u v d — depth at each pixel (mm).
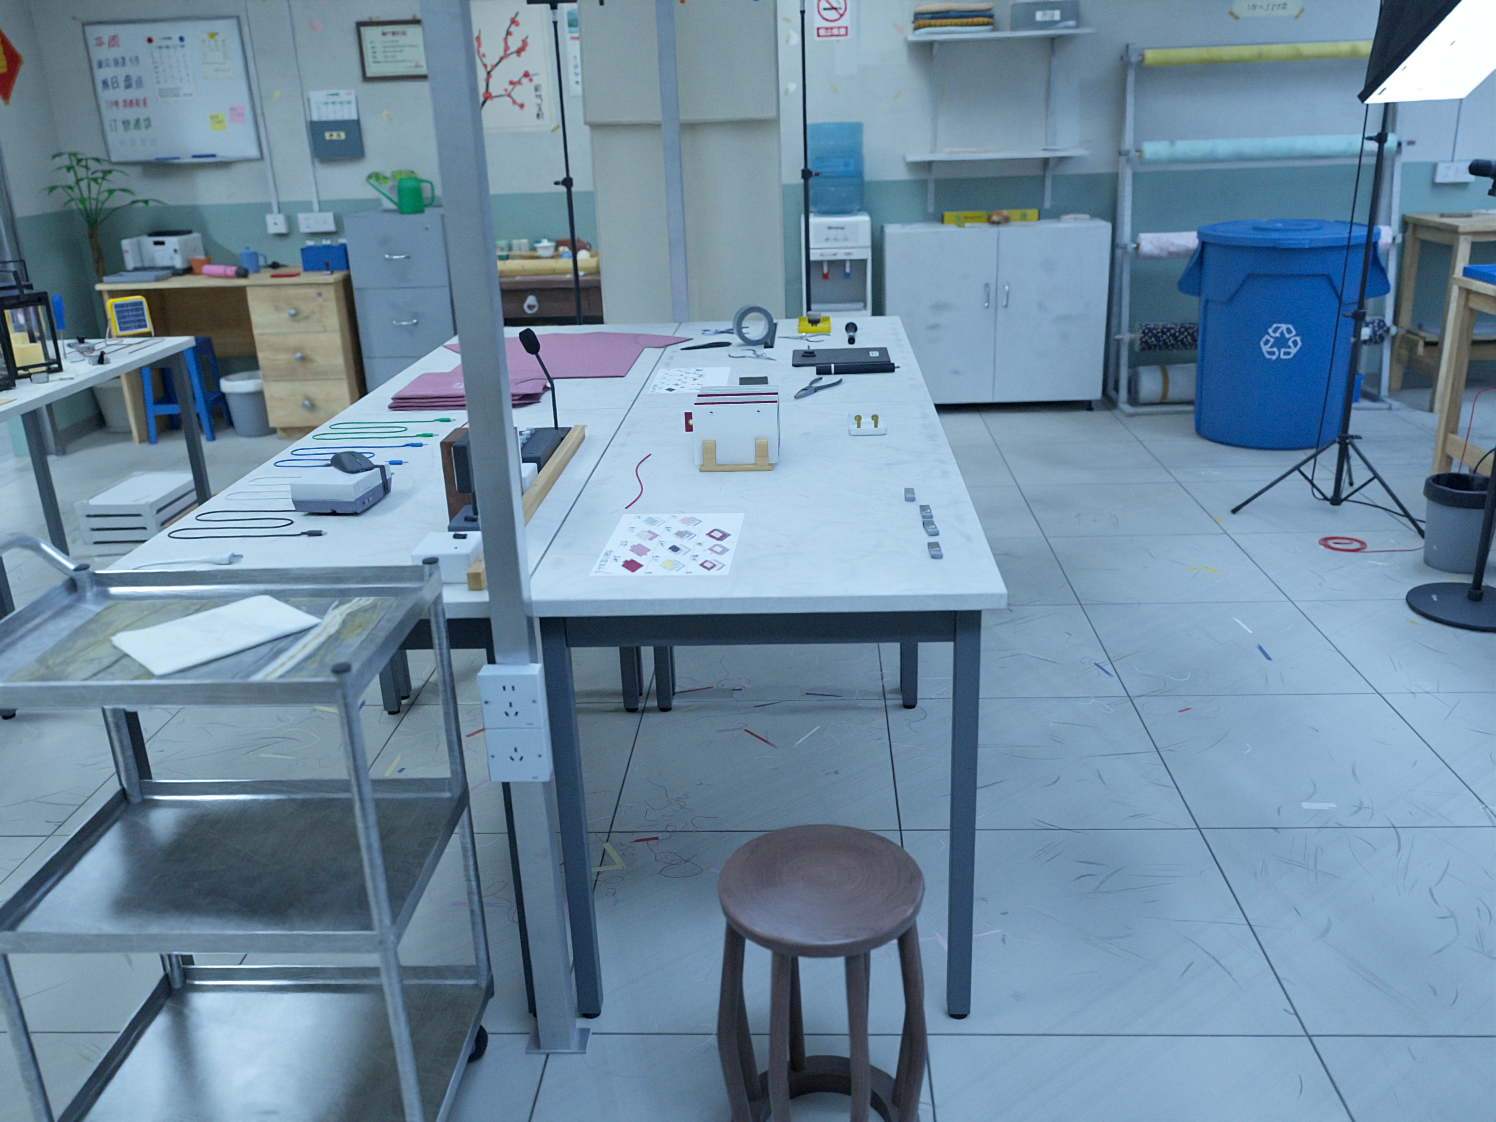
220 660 1543
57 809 2801
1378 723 2951
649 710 3151
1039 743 2921
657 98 4125
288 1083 1809
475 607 1821
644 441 2640
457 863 2542
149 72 5867
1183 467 4977
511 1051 2028
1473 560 3791
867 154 5855
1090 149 5802
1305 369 5011
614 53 4075
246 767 2951
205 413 5932
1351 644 3367
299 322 5708
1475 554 3783
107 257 6185
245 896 1663
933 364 5827
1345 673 3206
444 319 5761
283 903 1645
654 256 4330
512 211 6019
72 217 6100
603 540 2048
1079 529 4325
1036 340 5767
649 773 2855
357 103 5881
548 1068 1989
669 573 1891
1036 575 3928
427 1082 1801
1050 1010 2073
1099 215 5900
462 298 1612
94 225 5949
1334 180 5799
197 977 2030
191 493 4797
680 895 2411
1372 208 4046
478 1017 1902
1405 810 2597
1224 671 3242
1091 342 5759
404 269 5691
